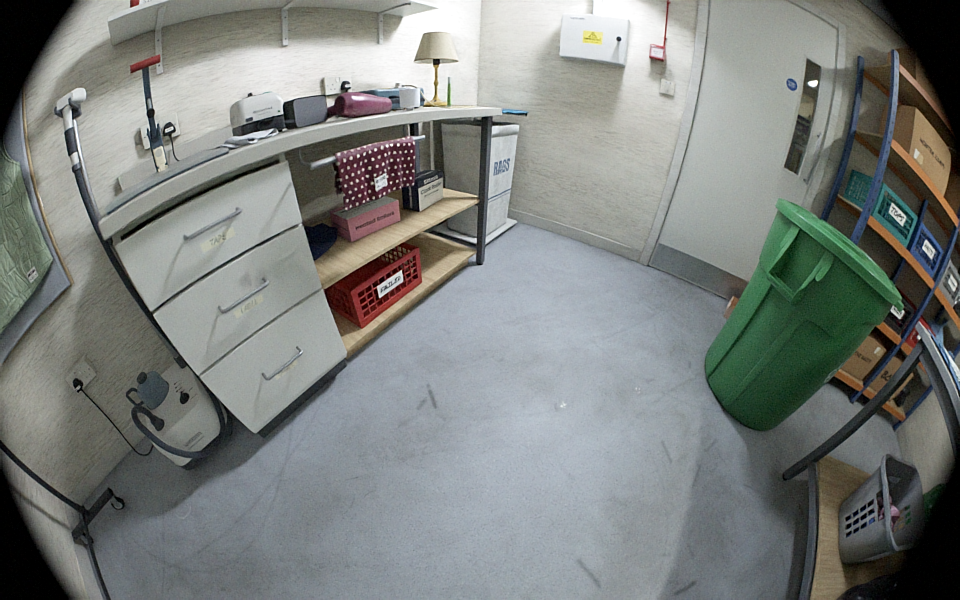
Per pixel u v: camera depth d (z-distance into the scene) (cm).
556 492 77.5
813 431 75.9
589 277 170.4
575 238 208.4
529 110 172.9
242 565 46.0
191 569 36.4
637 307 149.8
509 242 199.6
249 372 66.4
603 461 84.9
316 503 69.0
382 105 76.0
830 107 55.0
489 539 66.3
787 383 67.8
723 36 77.8
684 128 124.4
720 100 102.6
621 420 97.0
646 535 63.0
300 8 64.5
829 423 75.7
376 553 60.3
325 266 94.9
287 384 80.3
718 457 79.8
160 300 39.2
